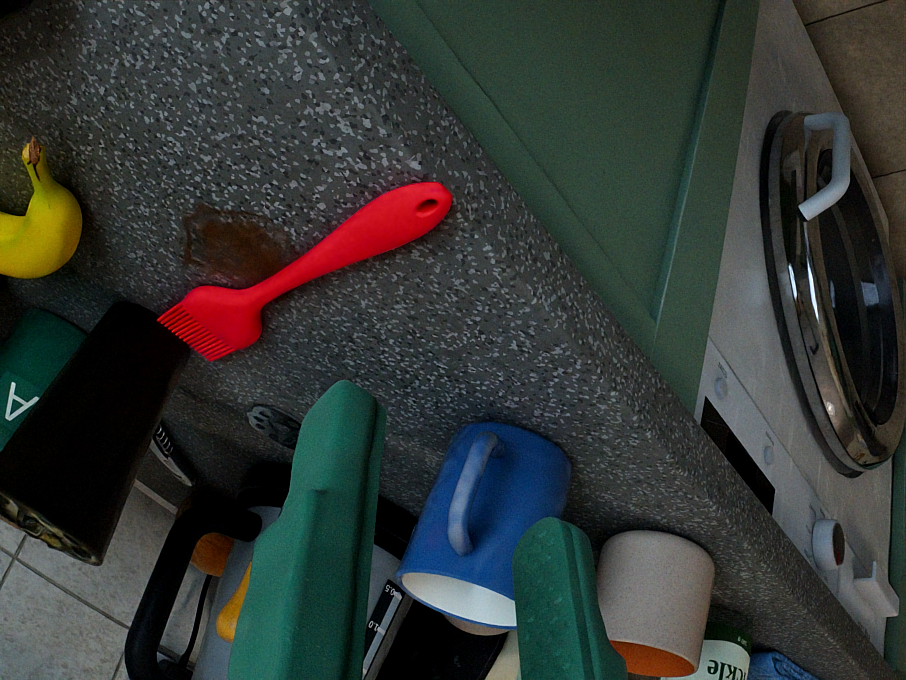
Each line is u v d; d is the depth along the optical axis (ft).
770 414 2.406
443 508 1.383
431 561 1.308
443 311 1.280
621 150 1.848
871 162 4.491
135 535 2.414
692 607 1.606
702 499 1.562
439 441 1.628
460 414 1.520
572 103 1.702
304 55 0.946
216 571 2.270
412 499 1.901
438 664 2.299
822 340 2.585
